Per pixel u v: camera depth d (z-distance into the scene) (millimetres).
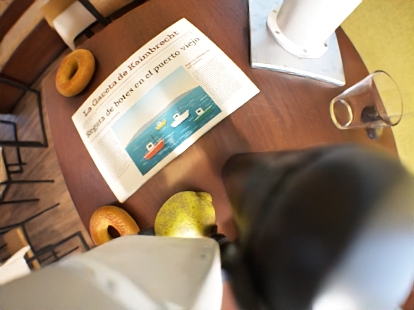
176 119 232
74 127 252
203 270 72
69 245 1088
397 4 155
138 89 235
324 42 197
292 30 181
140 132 236
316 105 224
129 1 378
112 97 239
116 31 243
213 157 237
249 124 232
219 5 229
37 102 1083
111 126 239
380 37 249
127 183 239
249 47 228
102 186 250
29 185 1112
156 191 243
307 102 225
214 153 236
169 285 55
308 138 226
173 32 230
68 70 229
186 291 53
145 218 246
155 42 232
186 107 230
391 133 211
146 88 234
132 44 241
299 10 143
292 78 225
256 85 230
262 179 54
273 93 228
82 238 1046
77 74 214
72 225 1075
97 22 1006
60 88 217
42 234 1117
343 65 217
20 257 487
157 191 243
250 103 231
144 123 235
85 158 251
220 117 227
